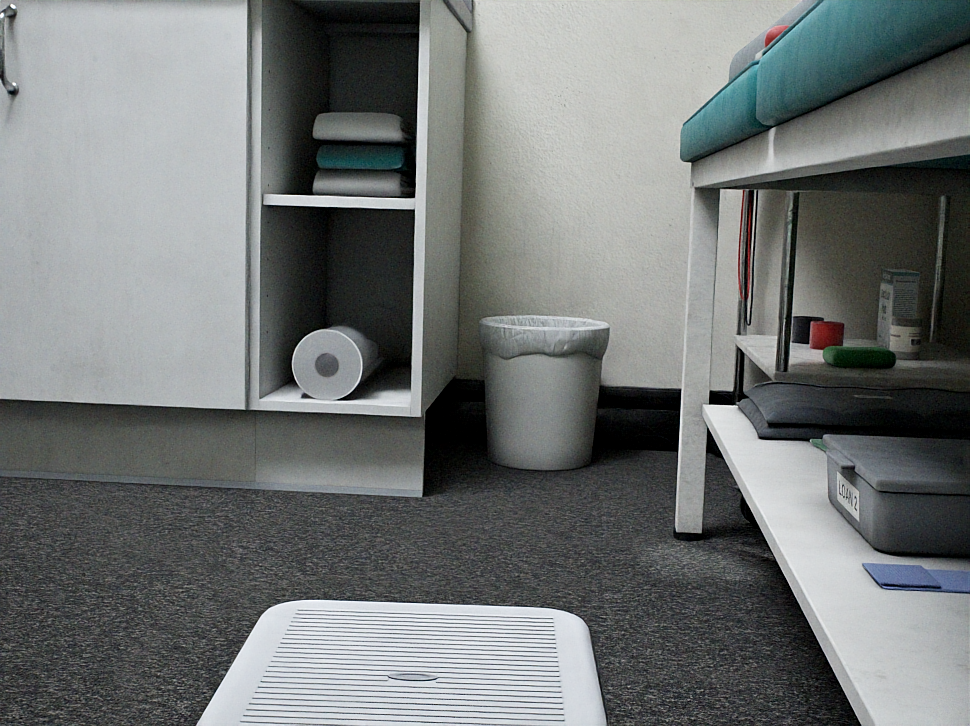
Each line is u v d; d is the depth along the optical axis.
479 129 2.664
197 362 2.148
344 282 2.679
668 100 2.624
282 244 2.287
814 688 1.379
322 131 2.250
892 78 0.643
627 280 2.677
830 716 1.303
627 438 2.690
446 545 1.905
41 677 1.343
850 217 2.621
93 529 1.934
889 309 2.433
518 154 2.664
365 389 2.322
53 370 2.172
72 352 2.165
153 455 2.243
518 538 1.958
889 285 2.442
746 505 2.053
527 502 2.195
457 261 2.632
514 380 2.436
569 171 2.659
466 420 2.715
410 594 1.664
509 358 2.431
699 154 1.674
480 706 0.740
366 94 2.626
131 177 2.119
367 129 2.245
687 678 1.396
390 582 1.713
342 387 2.181
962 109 0.517
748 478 1.418
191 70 2.088
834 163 0.808
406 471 2.207
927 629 0.920
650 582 1.749
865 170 1.921
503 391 2.456
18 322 2.167
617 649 1.481
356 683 0.767
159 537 1.901
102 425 2.244
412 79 2.615
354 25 2.540
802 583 1.024
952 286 2.621
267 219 2.175
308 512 2.079
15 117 2.123
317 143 2.540
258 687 0.758
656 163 2.642
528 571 1.784
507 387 2.448
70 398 2.175
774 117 0.969
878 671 0.832
